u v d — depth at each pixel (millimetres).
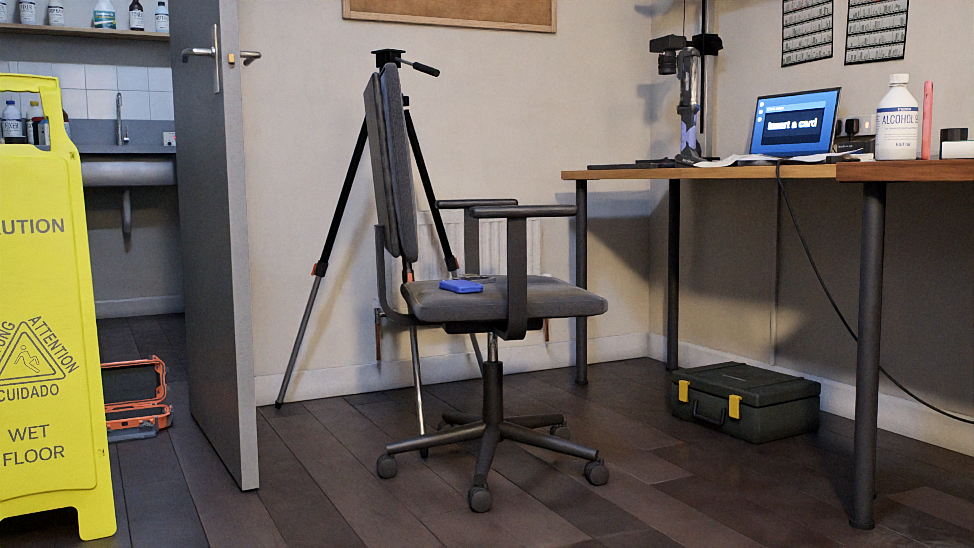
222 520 1820
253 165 2661
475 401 2751
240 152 1896
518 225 1779
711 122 2872
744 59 2820
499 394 2087
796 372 2683
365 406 2710
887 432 2368
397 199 1816
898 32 2291
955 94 2158
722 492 1938
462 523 1785
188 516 1845
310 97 2719
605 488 1973
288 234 2730
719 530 1734
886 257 2370
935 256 2234
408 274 2296
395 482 2032
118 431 2422
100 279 4518
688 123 2462
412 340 2269
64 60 4348
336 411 2657
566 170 3157
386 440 2357
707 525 1759
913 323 2306
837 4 2469
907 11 2264
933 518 1780
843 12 2452
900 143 1612
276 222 2709
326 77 2735
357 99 2786
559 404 2701
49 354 1721
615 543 1679
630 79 3243
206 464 2180
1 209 1706
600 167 2832
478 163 2998
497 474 2076
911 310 2309
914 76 2259
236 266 1915
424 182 2605
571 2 3100
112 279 4543
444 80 2913
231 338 1967
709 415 2415
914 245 2288
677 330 3116
